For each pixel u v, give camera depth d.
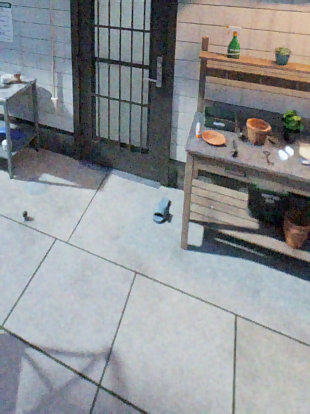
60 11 2.909
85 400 1.551
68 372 1.650
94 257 2.236
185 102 2.614
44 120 3.272
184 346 1.750
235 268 2.156
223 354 1.716
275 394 1.567
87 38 2.870
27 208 2.638
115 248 2.298
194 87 2.555
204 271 2.138
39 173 3.024
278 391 1.577
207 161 2.067
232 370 1.653
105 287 2.045
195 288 2.035
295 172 1.868
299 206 2.433
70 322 1.862
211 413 1.506
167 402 1.542
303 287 2.038
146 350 1.735
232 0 2.300
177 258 2.224
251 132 2.105
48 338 1.789
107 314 1.900
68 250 2.286
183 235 2.260
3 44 3.272
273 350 1.732
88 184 2.888
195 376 1.632
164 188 2.836
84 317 1.886
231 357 1.704
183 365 1.673
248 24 2.292
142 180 2.924
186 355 1.713
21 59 3.219
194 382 1.610
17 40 3.189
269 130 2.074
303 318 1.874
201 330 1.820
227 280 2.081
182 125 2.668
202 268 2.157
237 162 1.970
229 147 2.090
